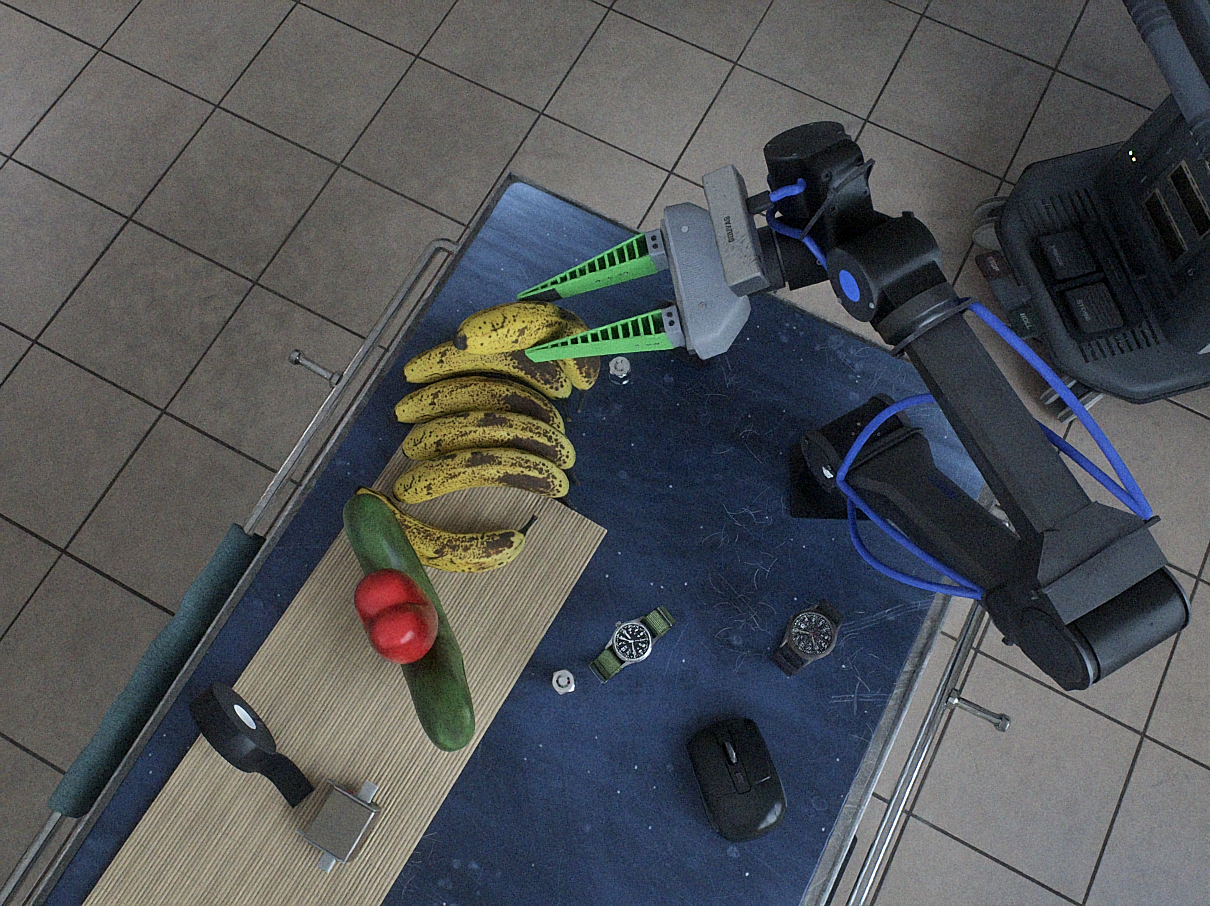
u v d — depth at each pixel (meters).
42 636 1.692
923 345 0.643
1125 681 1.674
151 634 1.694
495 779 0.903
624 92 2.034
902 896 1.571
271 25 2.083
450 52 2.063
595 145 1.995
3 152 1.986
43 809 1.607
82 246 1.922
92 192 1.958
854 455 0.791
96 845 0.885
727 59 2.062
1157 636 0.610
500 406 0.978
